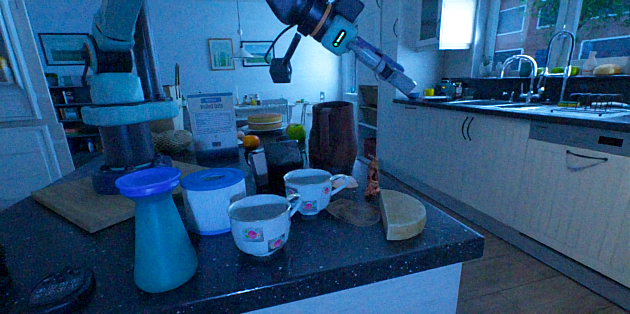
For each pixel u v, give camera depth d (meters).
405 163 2.979
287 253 0.411
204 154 0.922
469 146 2.132
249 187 0.673
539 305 1.433
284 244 0.434
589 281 1.528
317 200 0.492
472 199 2.156
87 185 0.676
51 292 0.329
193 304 0.330
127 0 0.463
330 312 0.412
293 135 1.116
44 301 0.315
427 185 2.774
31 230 0.508
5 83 2.076
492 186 1.972
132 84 0.621
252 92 5.570
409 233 0.429
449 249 0.415
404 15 2.854
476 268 1.723
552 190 1.594
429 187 2.748
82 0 4.541
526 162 1.721
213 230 0.468
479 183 2.077
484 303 1.459
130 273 0.380
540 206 1.667
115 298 0.336
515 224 1.833
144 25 0.679
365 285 0.416
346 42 0.293
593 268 1.444
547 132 1.587
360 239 0.438
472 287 1.572
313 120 0.736
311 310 0.402
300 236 0.454
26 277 0.381
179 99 1.341
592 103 1.740
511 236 1.948
